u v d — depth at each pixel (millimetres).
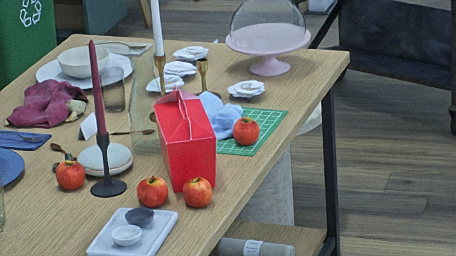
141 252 2777
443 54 5204
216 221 2900
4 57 5535
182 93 3152
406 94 5390
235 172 3113
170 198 3014
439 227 4374
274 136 3281
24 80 3731
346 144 4998
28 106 3454
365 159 4871
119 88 3631
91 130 3361
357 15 5418
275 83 3589
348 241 4330
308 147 4996
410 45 5288
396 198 4579
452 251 4228
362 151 4934
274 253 3765
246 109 3438
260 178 3116
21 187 3117
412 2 6395
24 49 5613
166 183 3085
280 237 3926
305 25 6202
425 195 4585
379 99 5362
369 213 4493
